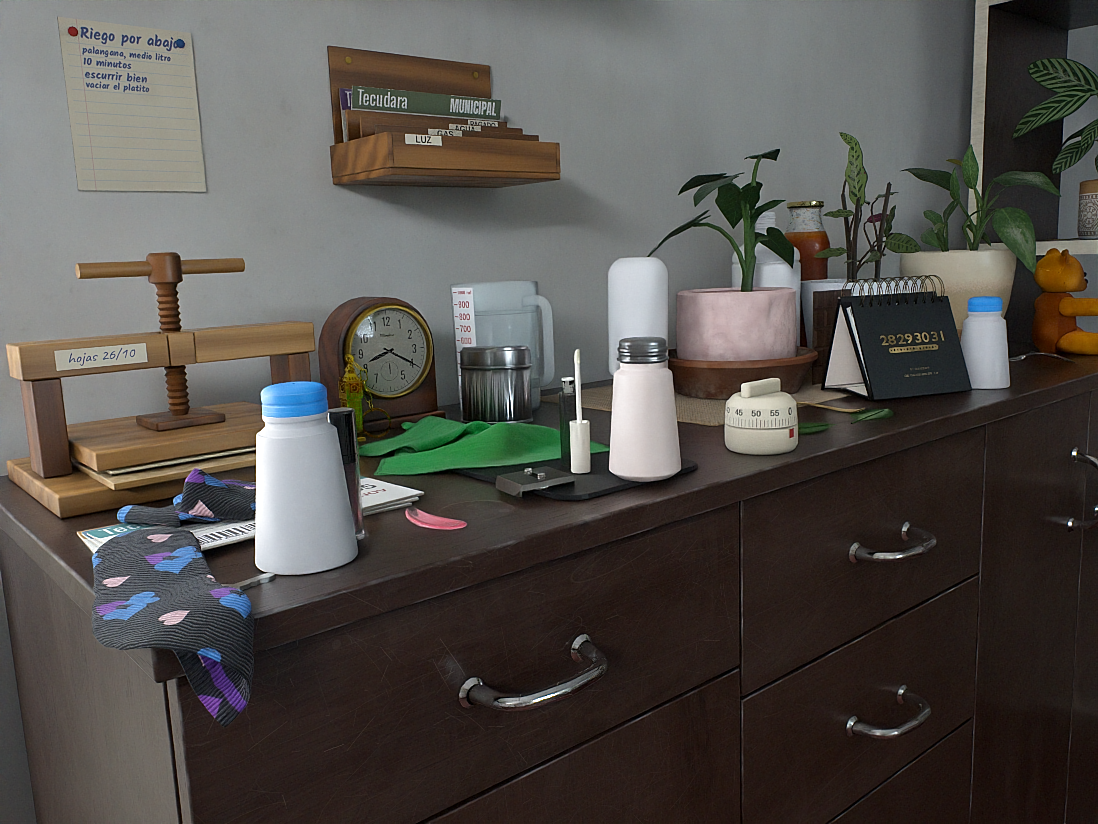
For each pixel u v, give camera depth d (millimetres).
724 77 1492
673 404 713
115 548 579
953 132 1986
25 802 926
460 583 569
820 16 1640
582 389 1244
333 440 553
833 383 1149
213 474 757
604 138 1338
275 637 493
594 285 1355
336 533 551
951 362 1097
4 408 878
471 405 981
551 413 1064
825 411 1009
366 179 1016
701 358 1113
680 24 1415
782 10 1570
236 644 457
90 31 891
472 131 1071
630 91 1361
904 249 1200
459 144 1025
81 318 914
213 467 739
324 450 545
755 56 1537
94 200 910
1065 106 1728
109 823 639
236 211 1002
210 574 537
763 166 1580
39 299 888
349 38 1067
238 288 1013
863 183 1275
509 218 1242
